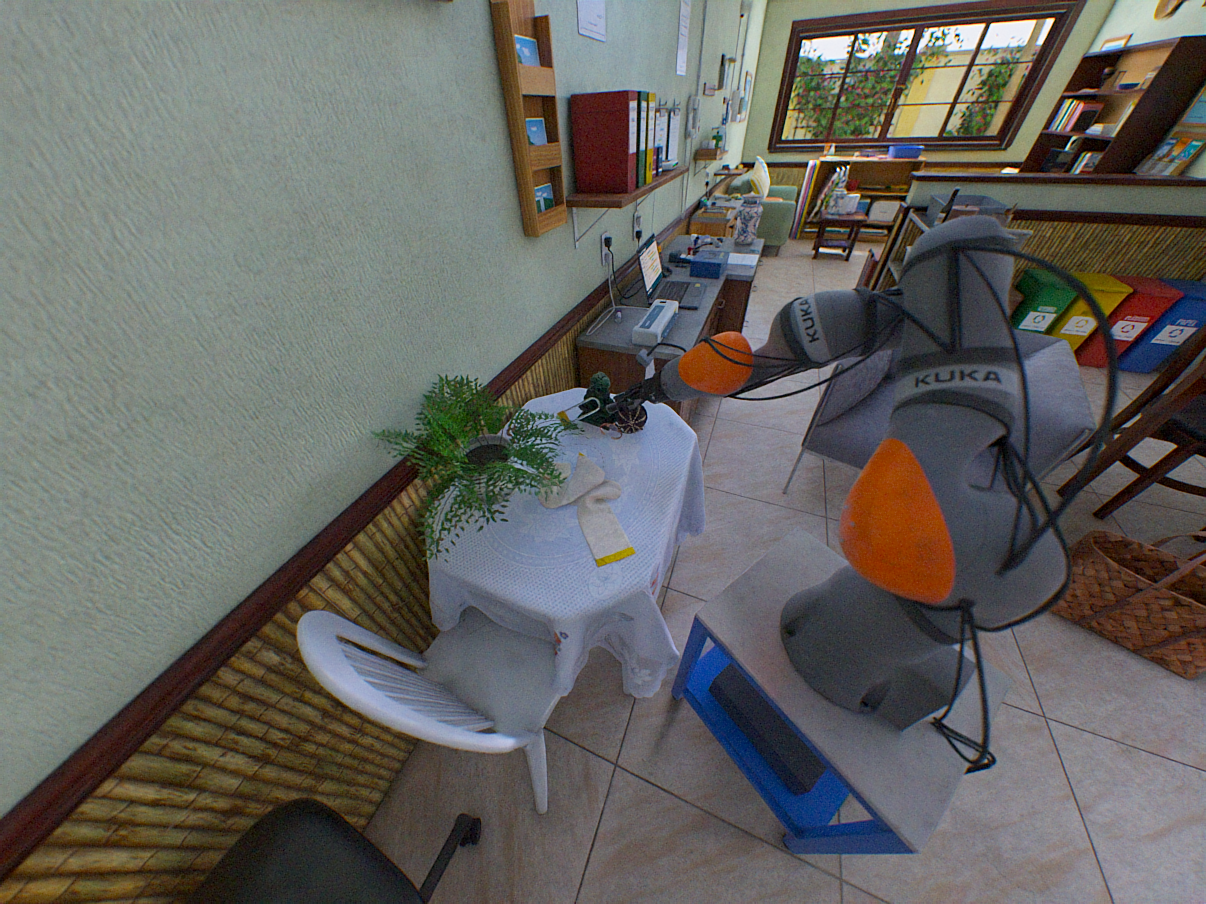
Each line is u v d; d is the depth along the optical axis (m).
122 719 0.486
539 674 0.890
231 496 0.558
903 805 0.567
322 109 0.552
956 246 0.489
